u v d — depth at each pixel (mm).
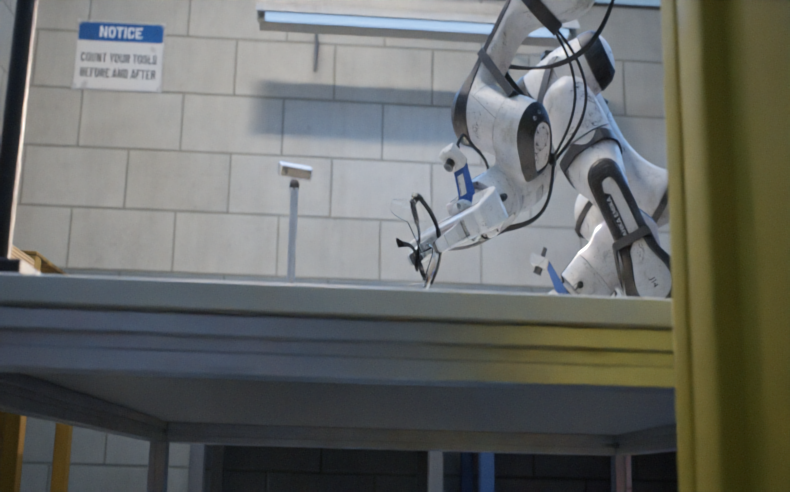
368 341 726
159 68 3505
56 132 3432
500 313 726
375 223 3448
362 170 3485
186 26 3550
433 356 735
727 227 480
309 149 3487
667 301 737
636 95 3623
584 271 1600
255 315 723
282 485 3238
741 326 470
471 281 3429
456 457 3299
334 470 3260
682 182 544
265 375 715
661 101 3626
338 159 3487
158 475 2163
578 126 1534
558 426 1981
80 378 1248
